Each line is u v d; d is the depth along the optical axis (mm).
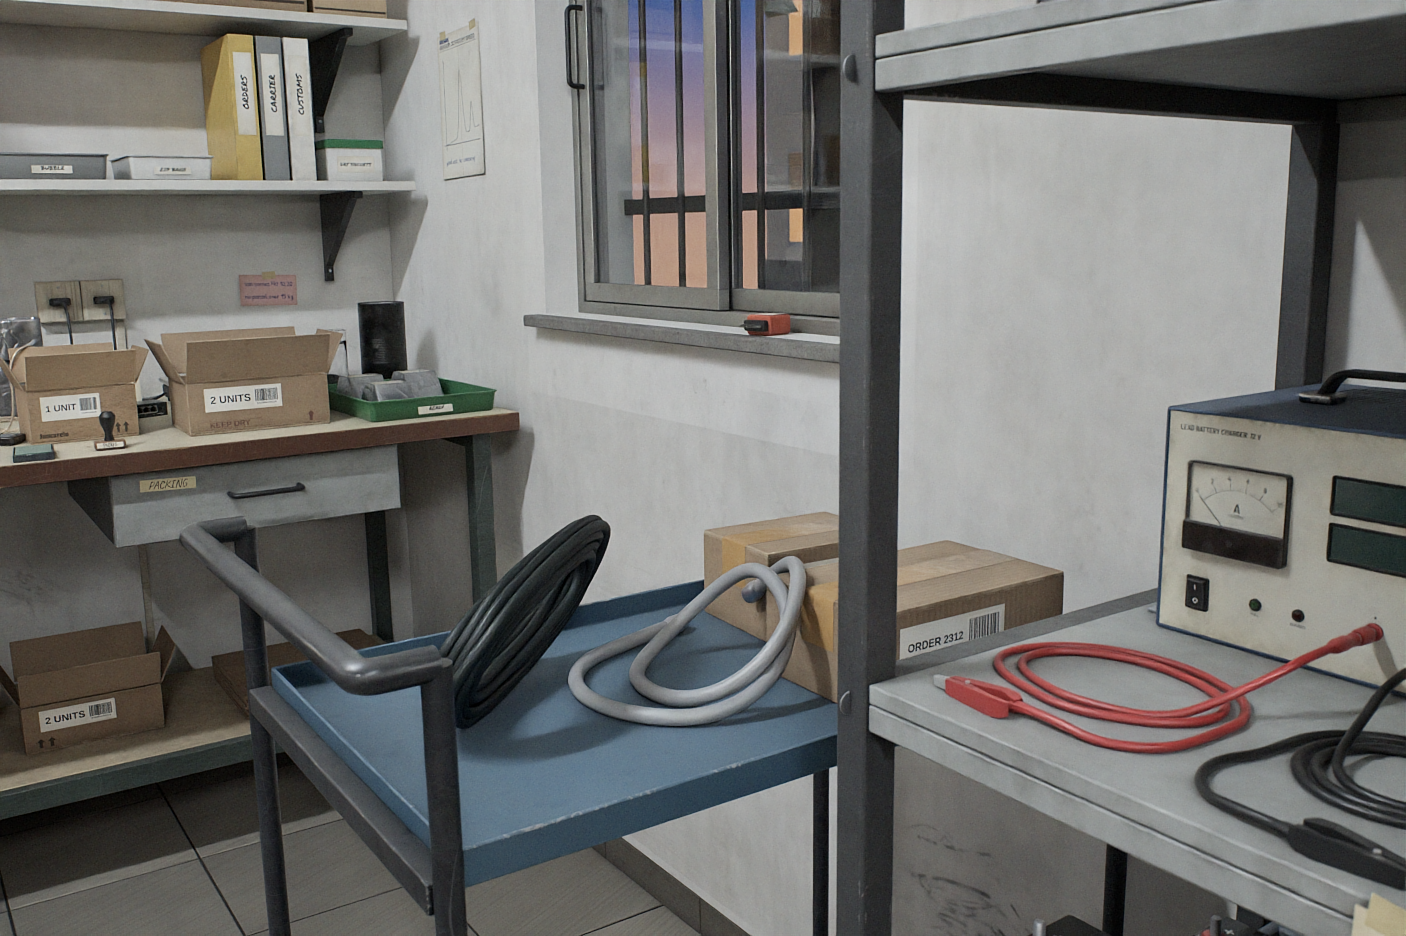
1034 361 1393
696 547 2018
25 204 2542
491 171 2488
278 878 1242
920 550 1320
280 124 2556
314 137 2853
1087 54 632
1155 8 598
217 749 2380
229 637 2905
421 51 2709
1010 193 1394
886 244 789
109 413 2047
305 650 828
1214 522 891
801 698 1175
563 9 2293
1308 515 833
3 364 2091
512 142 2397
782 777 1000
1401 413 858
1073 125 1312
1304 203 1071
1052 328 1367
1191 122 1197
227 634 2901
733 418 1891
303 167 2595
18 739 2421
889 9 763
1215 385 1209
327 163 2650
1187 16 583
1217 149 1178
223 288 2787
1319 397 903
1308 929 585
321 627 840
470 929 2170
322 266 2906
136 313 2692
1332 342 1107
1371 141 1058
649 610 1448
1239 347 1183
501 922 2191
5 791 2193
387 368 2679
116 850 2467
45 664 2499
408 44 2764
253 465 2169
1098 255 1305
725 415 1907
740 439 1882
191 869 2389
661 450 2073
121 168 2496
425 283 2839
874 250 784
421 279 2856
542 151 2310
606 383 2201
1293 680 827
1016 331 1410
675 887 2192
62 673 2326
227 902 2270
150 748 2371
